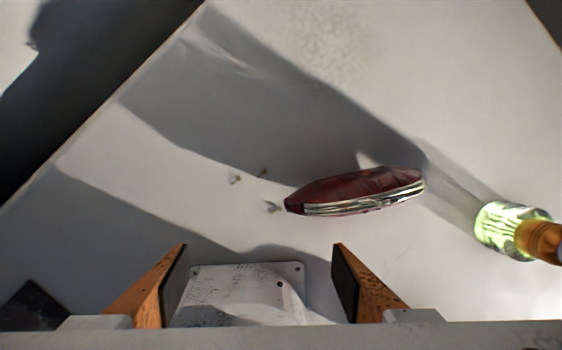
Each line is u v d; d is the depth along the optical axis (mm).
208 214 305
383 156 307
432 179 314
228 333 53
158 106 288
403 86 299
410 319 74
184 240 307
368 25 289
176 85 286
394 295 89
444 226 321
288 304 260
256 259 314
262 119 295
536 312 342
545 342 54
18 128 366
